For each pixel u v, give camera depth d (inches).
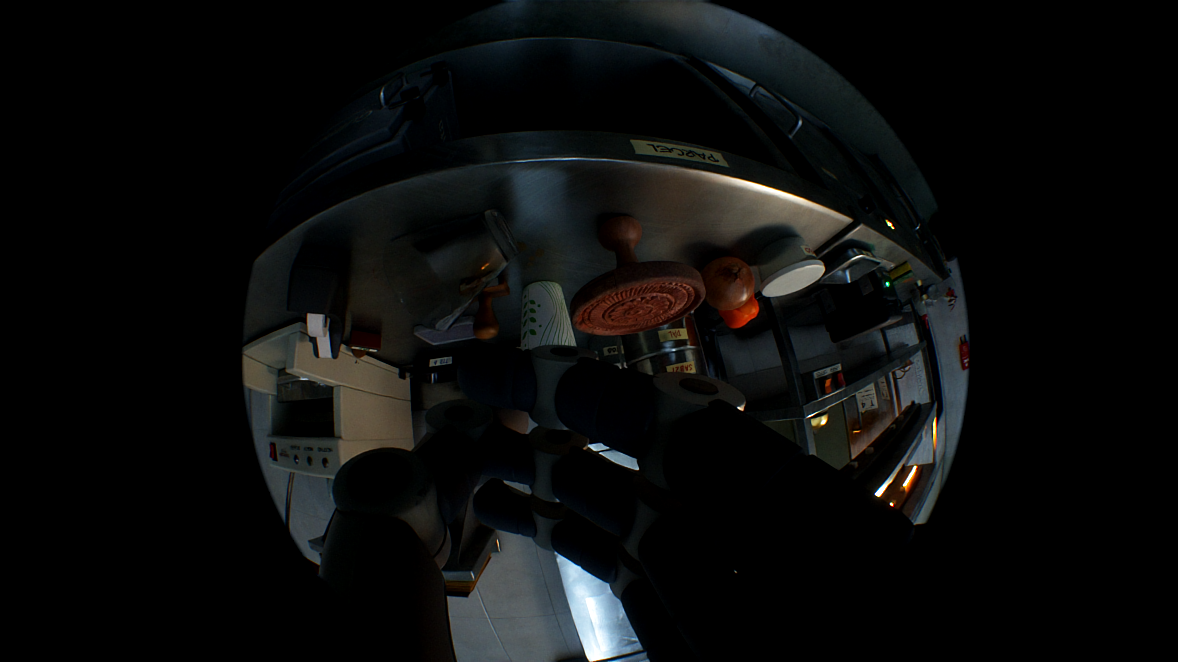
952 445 42.09
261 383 8.52
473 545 18.27
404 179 5.26
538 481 3.20
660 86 20.26
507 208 7.63
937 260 22.70
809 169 12.36
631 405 2.33
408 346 16.67
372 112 8.70
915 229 24.79
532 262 10.91
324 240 5.55
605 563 2.85
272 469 14.94
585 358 2.90
